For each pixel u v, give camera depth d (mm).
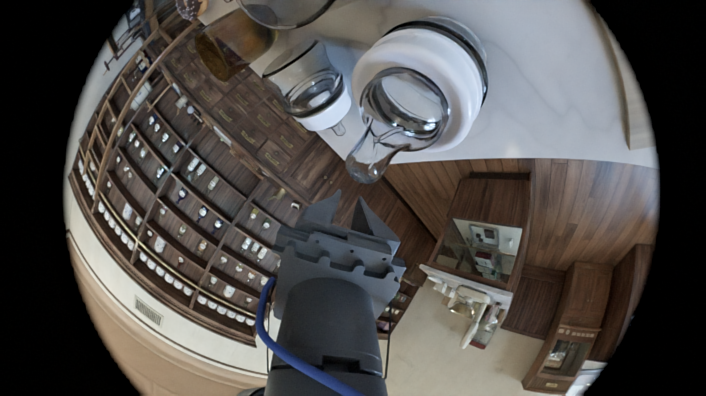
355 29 122
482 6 56
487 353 1523
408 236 2632
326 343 59
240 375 1337
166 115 971
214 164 1380
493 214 1036
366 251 102
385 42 61
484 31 72
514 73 83
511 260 1238
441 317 2419
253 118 1241
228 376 1194
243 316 1389
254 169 1449
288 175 1466
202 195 1322
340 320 73
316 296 85
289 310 80
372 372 54
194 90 887
